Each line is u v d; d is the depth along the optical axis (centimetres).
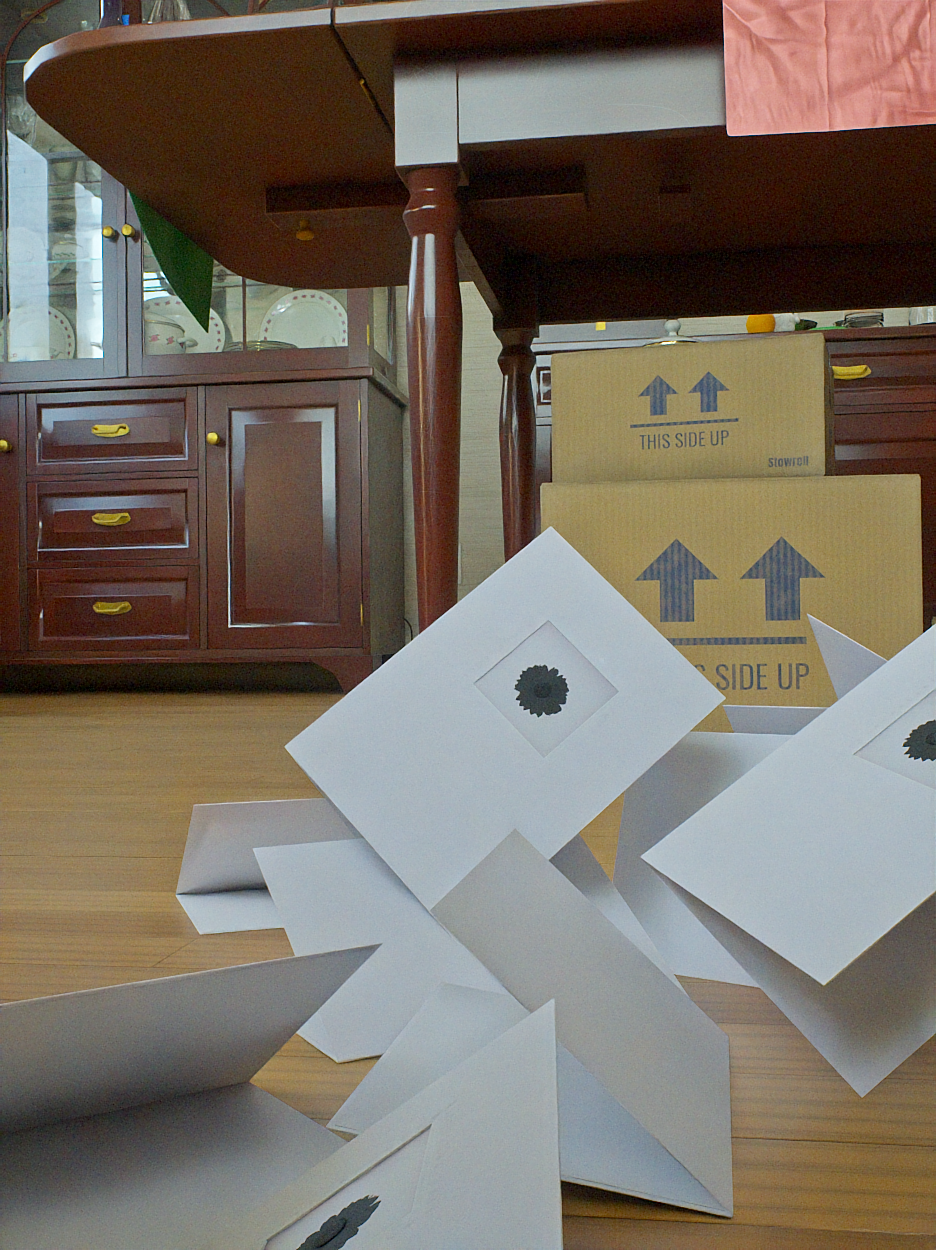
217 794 124.4
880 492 145.7
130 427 344.7
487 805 53.2
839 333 315.3
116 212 353.4
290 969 35.4
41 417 349.2
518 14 127.1
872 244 204.0
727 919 45.0
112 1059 36.5
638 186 176.3
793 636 146.6
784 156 165.9
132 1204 34.0
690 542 147.8
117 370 353.7
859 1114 39.8
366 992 48.0
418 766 53.8
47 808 115.4
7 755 170.1
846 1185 34.7
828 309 205.4
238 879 75.1
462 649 55.6
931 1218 32.7
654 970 47.1
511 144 134.8
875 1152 36.9
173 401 343.4
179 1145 37.9
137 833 99.8
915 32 120.3
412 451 137.2
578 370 156.9
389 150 162.2
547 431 327.9
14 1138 38.6
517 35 131.6
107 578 345.3
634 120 132.0
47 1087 36.6
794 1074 43.5
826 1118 39.5
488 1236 20.1
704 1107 38.3
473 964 50.5
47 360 357.2
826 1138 38.0
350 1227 25.1
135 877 81.3
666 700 54.9
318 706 283.6
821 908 39.9
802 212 188.1
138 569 344.0
